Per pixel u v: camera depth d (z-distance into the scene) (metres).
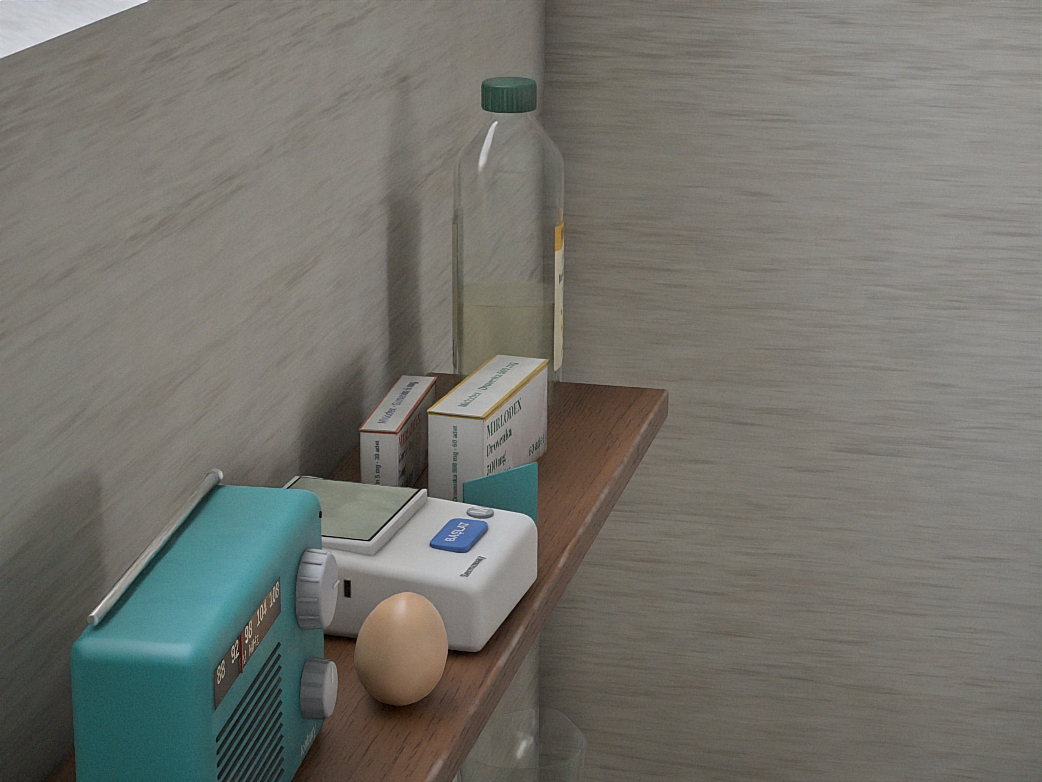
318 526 1.101
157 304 1.189
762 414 2.014
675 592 2.076
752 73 1.938
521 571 1.272
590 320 2.025
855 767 2.084
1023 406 1.964
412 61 1.596
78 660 0.940
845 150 1.938
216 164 1.254
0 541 1.033
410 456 1.439
